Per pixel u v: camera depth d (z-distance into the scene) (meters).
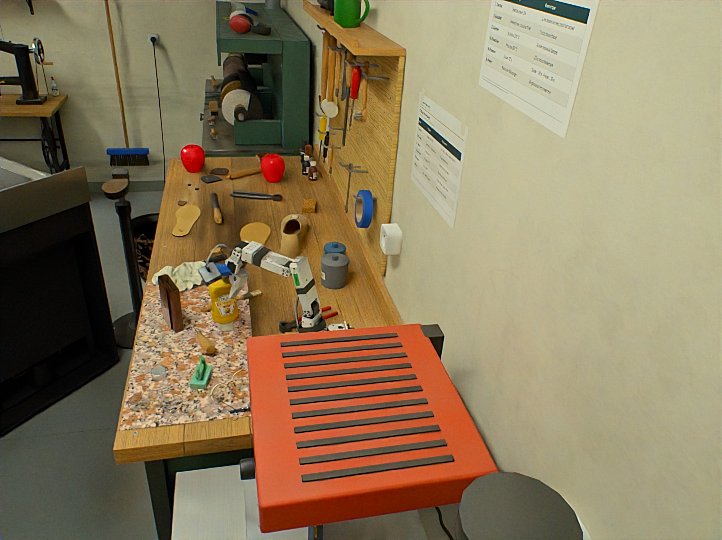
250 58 3.548
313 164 2.515
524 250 0.878
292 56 2.682
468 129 1.056
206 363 1.432
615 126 0.656
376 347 1.042
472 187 1.053
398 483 0.787
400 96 1.434
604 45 0.667
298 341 1.043
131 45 4.029
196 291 1.713
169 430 1.237
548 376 0.831
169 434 1.227
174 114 4.323
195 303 1.658
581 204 0.729
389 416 0.892
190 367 1.415
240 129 2.878
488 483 0.376
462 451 0.844
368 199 1.643
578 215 0.736
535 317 0.857
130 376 1.374
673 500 0.600
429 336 1.086
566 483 0.800
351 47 1.382
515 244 0.905
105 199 4.387
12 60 3.917
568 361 0.778
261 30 2.699
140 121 4.295
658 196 0.597
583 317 0.738
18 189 2.053
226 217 2.172
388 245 1.511
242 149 2.860
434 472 0.807
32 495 2.105
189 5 3.984
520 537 0.343
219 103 3.597
